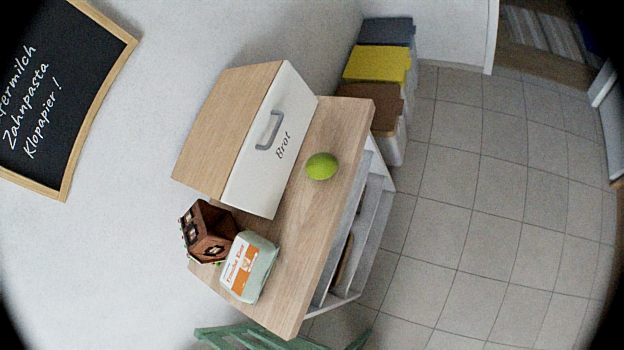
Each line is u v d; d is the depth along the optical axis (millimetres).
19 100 187
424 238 1176
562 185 823
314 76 1028
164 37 450
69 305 324
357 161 550
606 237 554
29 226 246
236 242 514
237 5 593
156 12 401
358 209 1016
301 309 476
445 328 952
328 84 1140
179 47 496
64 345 282
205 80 598
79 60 285
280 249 541
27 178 233
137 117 460
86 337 351
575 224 719
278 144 529
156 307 574
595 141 708
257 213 518
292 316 474
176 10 444
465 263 1026
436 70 1431
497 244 967
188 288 681
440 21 1066
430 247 1145
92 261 397
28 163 234
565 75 892
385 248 1257
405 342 1020
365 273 1178
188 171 516
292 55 872
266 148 458
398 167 1368
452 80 1354
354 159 533
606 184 618
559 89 916
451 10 947
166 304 607
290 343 858
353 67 1157
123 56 369
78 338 328
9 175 192
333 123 586
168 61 485
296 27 845
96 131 376
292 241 534
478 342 829
